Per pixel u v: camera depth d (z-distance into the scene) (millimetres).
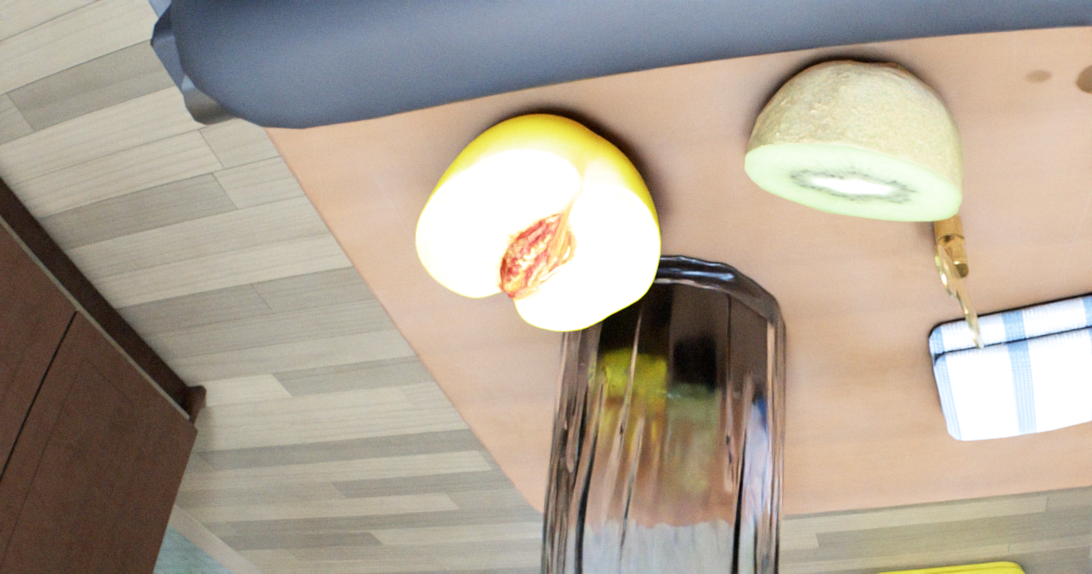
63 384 1108
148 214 1135
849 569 2206
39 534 1026
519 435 395
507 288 264
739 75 253
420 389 1528
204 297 1291
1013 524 2062
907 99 226
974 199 298
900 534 2066
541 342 344
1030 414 361
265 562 2086
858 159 227
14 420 1002
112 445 1205
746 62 250
